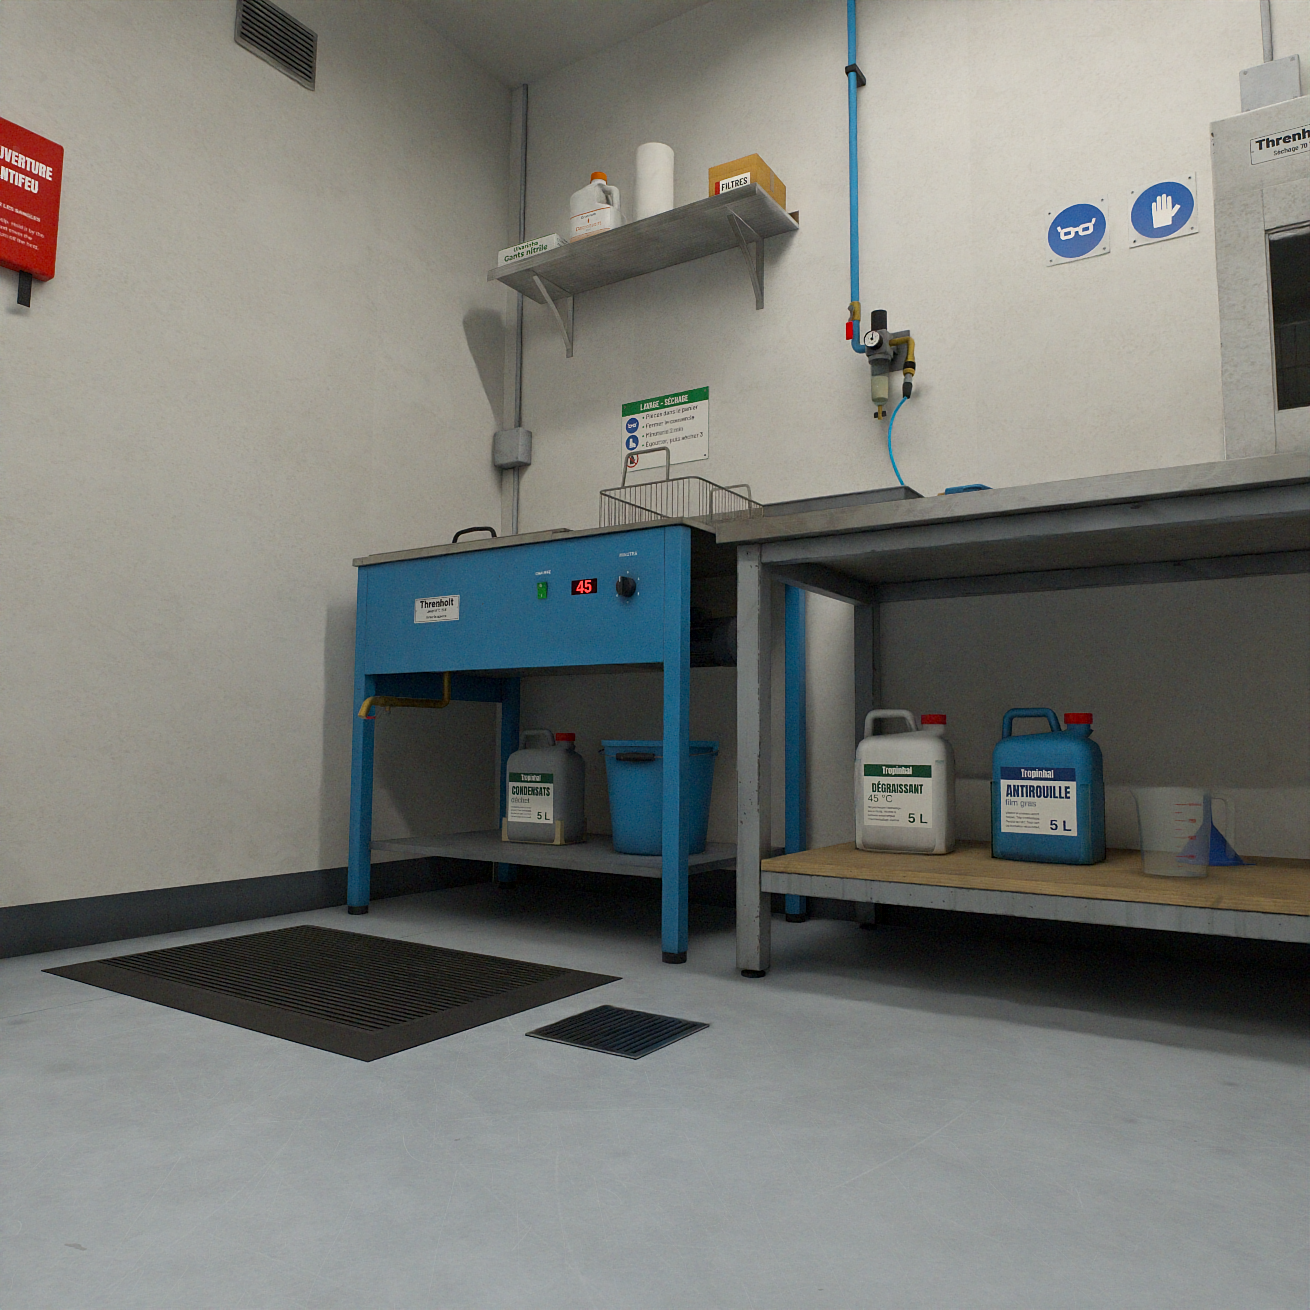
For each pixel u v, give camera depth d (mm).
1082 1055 1408
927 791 1974
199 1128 1112
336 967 1856
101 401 2147
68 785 2061
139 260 2228
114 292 2178
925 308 2486
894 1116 1174
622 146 3054
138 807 2185
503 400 3244
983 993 1760
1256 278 1574
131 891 2164
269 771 2466
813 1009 1649
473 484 3113
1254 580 2053
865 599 2384
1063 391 2290
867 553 1813
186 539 2303
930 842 1965
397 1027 1469
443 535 2997
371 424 2778
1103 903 1550
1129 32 2264
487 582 2328
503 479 3220
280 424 2529
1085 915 1562
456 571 2386
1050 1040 1480
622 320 3004
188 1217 903
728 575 2672
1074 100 2321
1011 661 2311
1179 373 2159
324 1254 843
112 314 2173
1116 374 2229
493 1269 823
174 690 2265
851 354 2587
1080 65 2319
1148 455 2181
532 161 3256
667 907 1998
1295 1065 1361
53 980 1774
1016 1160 1049
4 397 1982
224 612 2379
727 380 2787
